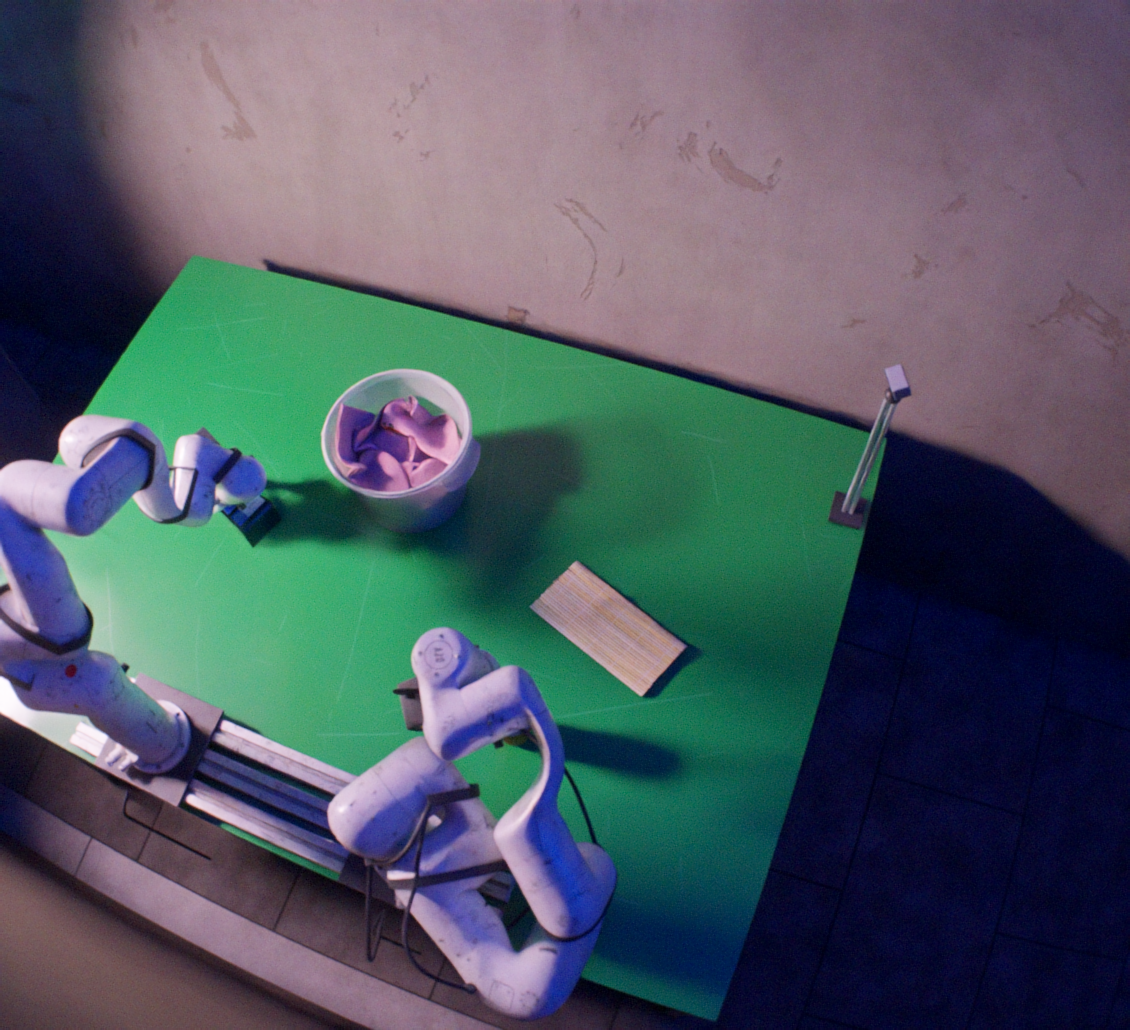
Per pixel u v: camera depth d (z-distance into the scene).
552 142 1.660
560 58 1.490
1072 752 2.269
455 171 1.807
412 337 1.989
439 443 1.742
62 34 1.755
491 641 1.677
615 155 1.637
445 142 1.747
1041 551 2.139
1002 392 1.764
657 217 1.731
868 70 1.298
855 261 1.641
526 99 1.592
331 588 1.735
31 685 1.277
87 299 2.773
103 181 2.206
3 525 1.153
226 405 1.934
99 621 1.722
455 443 1.732
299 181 1.983
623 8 1.362
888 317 1.724
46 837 2.273
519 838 1.136
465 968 1.184
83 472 1.153
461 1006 2.077
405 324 2.006
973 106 1.273
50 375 2.976
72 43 1.776
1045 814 2.202
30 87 1.946
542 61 1.507
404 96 1.676
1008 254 1.483
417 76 1.623
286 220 2.117
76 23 1.715
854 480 1.656
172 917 2.180
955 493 2.089
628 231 1.790
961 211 1.452
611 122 1.574
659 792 1.545
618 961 1.423
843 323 1.785
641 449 1.841
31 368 2.997
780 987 2.063
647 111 1.527
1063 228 1.385
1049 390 1.704
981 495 2.058
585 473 1.822
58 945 1.108
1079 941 2.041
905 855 2.186
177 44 1.712
